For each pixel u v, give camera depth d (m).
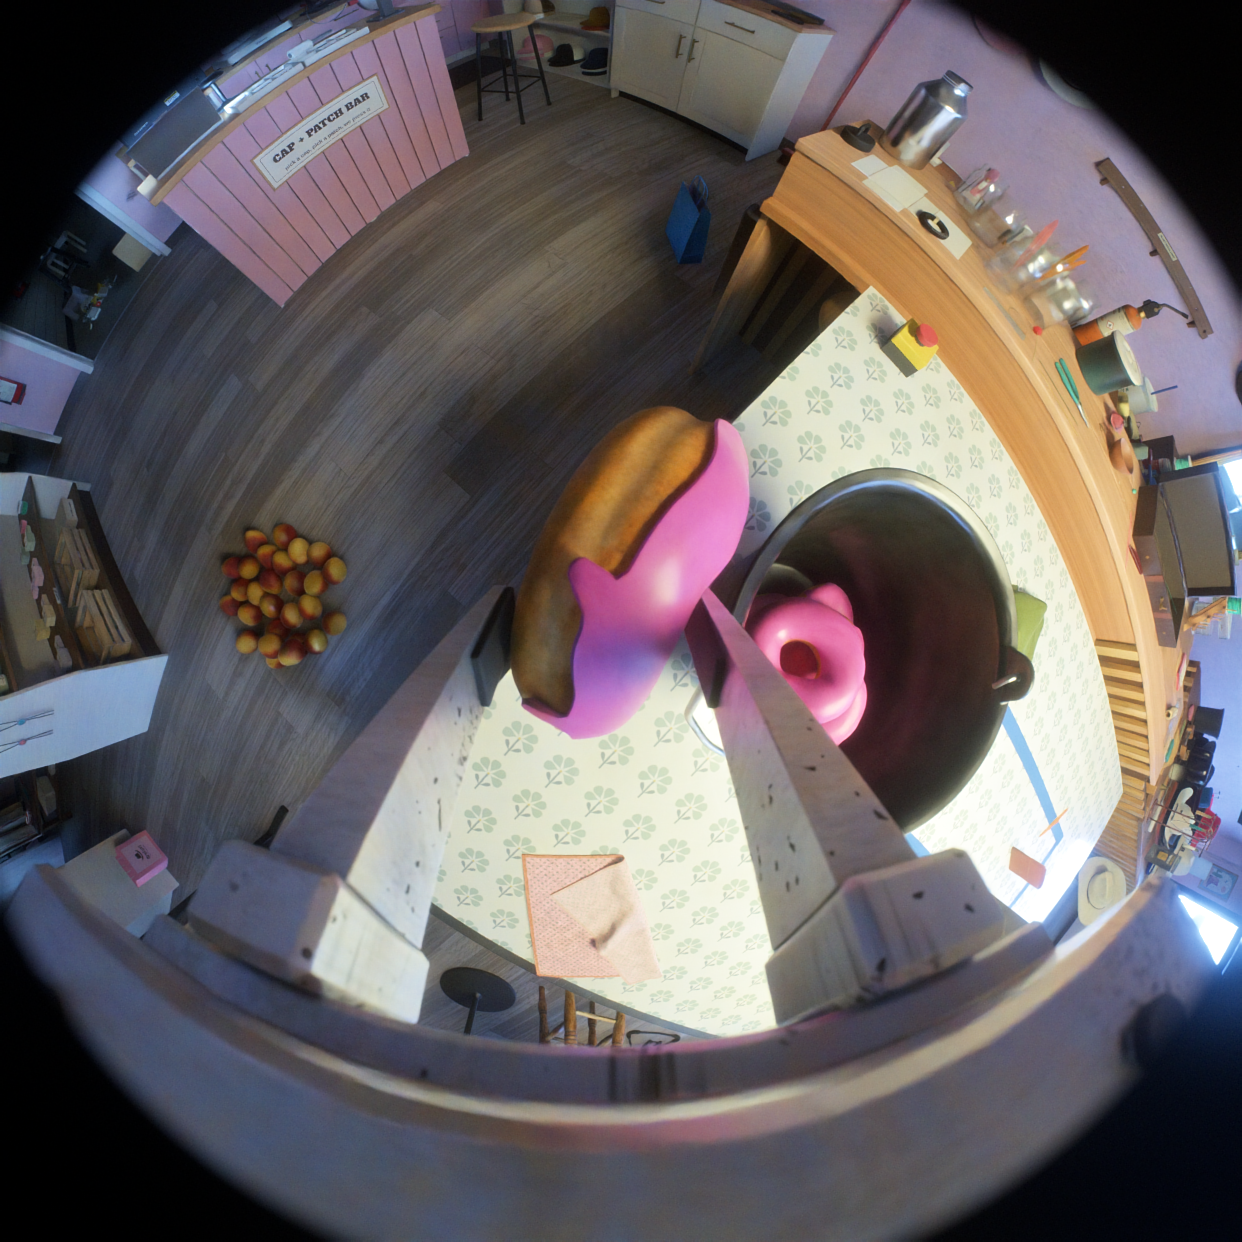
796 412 0.506
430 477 1.292
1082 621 0.590
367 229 1.157
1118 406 0.486
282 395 1.203
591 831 0.525
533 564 0.079
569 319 1.283
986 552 0.267
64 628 0.675
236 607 1.192
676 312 1.309
